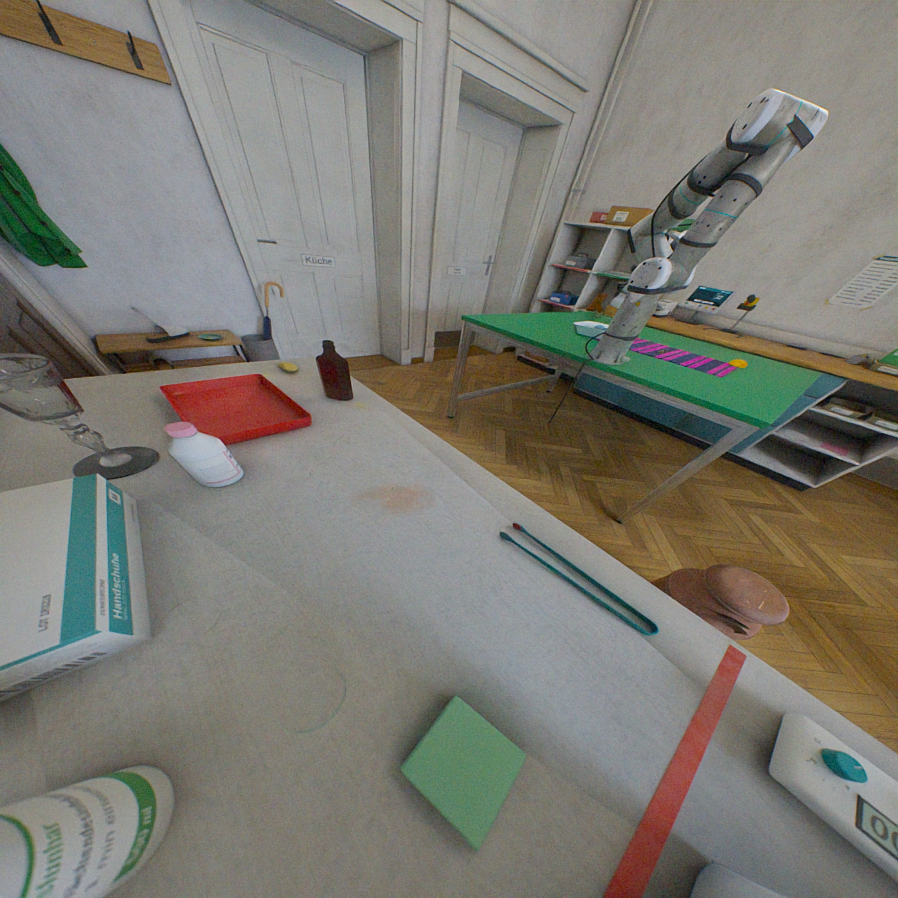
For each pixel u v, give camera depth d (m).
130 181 1.347
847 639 1.219
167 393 0.583
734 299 2.219
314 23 1.448
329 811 0.207
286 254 2.099
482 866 0.197
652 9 1.859
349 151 1.896
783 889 0.205
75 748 0.215
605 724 0.265
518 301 3.264
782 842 0.222
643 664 0.308
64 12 1.019
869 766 0.247
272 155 1.731
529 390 2.884
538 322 1.739
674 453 2.261
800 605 1.321
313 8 1.342
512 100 1.916
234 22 1.371
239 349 2.094
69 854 0.136
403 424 0.620
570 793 0.228
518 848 0.204
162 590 0.307
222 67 1.440
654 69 1.967
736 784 0.244
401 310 2.548
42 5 0.994
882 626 1.289
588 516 1.601
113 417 0.519
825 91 1.595
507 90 1.845
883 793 0.235
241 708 0.243
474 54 1.648
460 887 0.189
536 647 0.308
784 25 1.588
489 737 0.236
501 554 0.394
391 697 0.261
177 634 0.278
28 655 0.206
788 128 0.728
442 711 0.258
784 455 2.256
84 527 0.285
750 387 1.229
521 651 0.303
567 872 0.199
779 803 0.238
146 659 0.260
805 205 1.809
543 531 0.435
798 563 1.521
